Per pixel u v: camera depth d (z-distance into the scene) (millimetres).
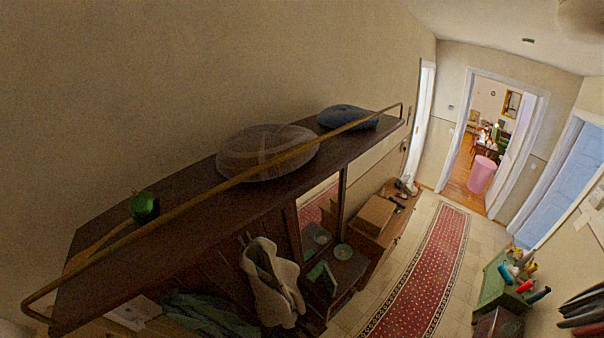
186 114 364
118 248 128
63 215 188
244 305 769
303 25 460
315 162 352
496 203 1781
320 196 814
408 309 1308
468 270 1425
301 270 993
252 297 787
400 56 980
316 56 547
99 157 243
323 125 503
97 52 163
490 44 968
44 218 146
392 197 1374
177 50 285
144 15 196
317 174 318
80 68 149
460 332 905
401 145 1584
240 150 305
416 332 1084
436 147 2378
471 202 2297
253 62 421
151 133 320
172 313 350
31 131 102
